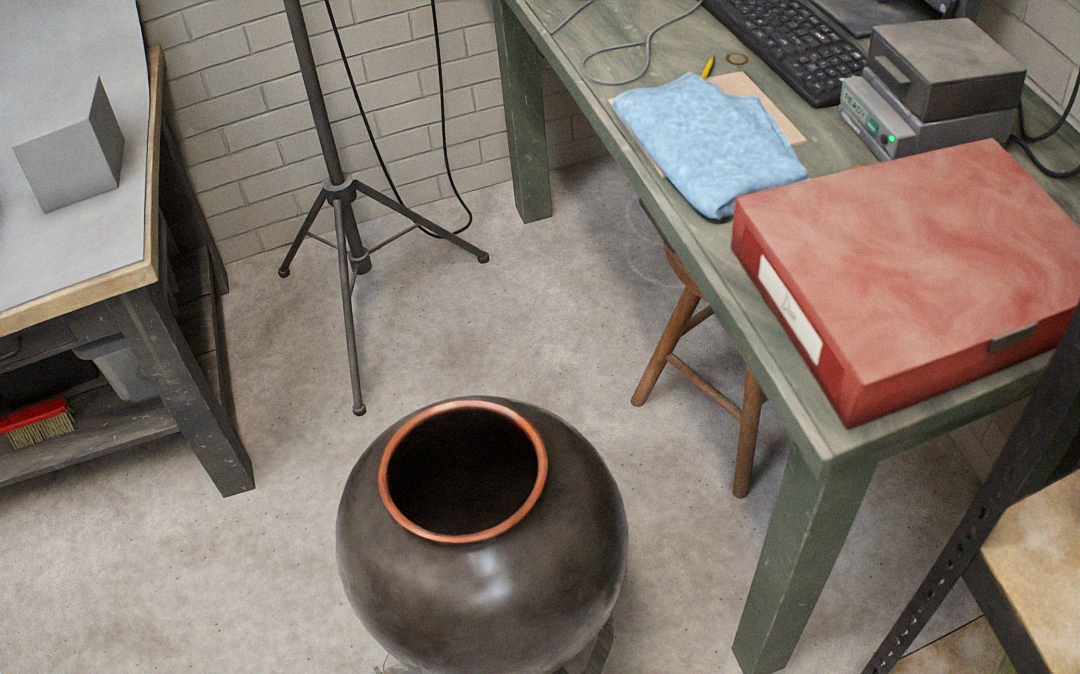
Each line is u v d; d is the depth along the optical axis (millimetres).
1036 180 986
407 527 966
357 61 1804
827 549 1021
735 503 1571
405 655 1026
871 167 900
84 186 1249
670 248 1047
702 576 1483
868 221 846
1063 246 812
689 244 940
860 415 761
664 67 1164
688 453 1647
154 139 1371
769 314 868
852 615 1409
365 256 1793
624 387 1755
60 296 1135
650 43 1207
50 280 1150
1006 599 816
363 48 1786
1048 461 1180
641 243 2013
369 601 1011
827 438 770
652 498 1590
